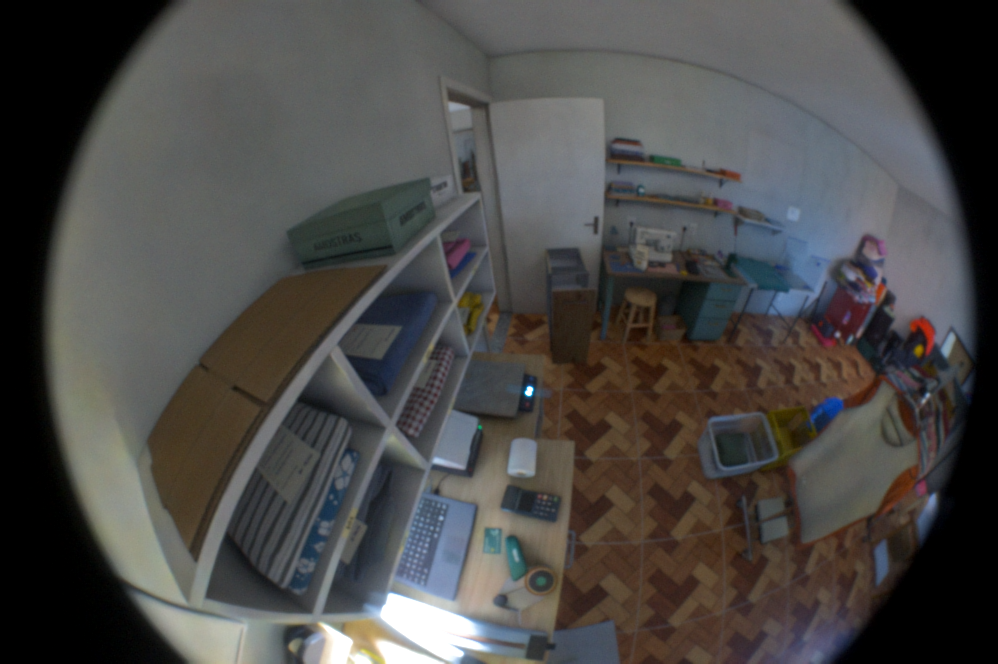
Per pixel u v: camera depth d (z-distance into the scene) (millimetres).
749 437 1367
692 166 1750
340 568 248
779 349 1963
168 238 152
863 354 1373
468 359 680
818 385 1465
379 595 248
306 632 196
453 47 934
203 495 81
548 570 502
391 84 610
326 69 352
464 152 6438
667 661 414
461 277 659
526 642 334
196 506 71
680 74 1241
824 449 449
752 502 1026
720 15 356
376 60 499
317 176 458
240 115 209
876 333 1139
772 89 867
